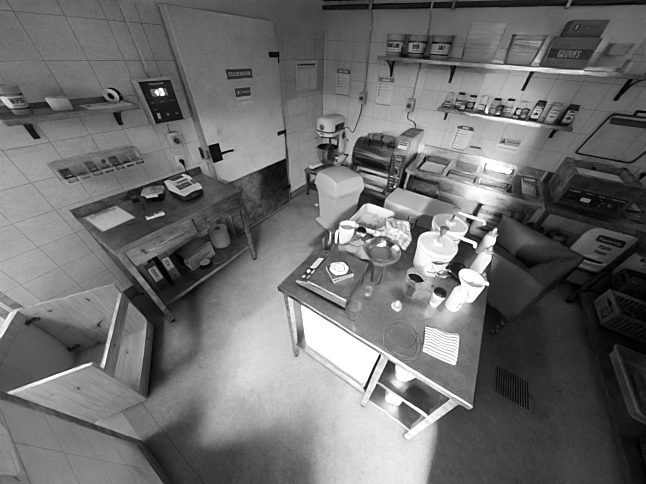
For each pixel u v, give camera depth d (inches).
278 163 119.40
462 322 45.06
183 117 74.89
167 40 66.45
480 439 58.83
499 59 88.26
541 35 74.27
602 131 83.82
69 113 51.10
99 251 72.31
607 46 73.79
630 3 66.79
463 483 52.65
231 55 79.82
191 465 52.88
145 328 72.41
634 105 77.00
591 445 58.91
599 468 55.64
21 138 52.07
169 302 75.31
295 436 57.63
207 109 79.93
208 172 92.79
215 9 73.78
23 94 50.12
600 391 68.70
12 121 45.39
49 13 49.04
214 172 92.02
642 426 56.04
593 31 68.24
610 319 74.17
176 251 84.59
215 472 52.20
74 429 37.47
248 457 54.33
